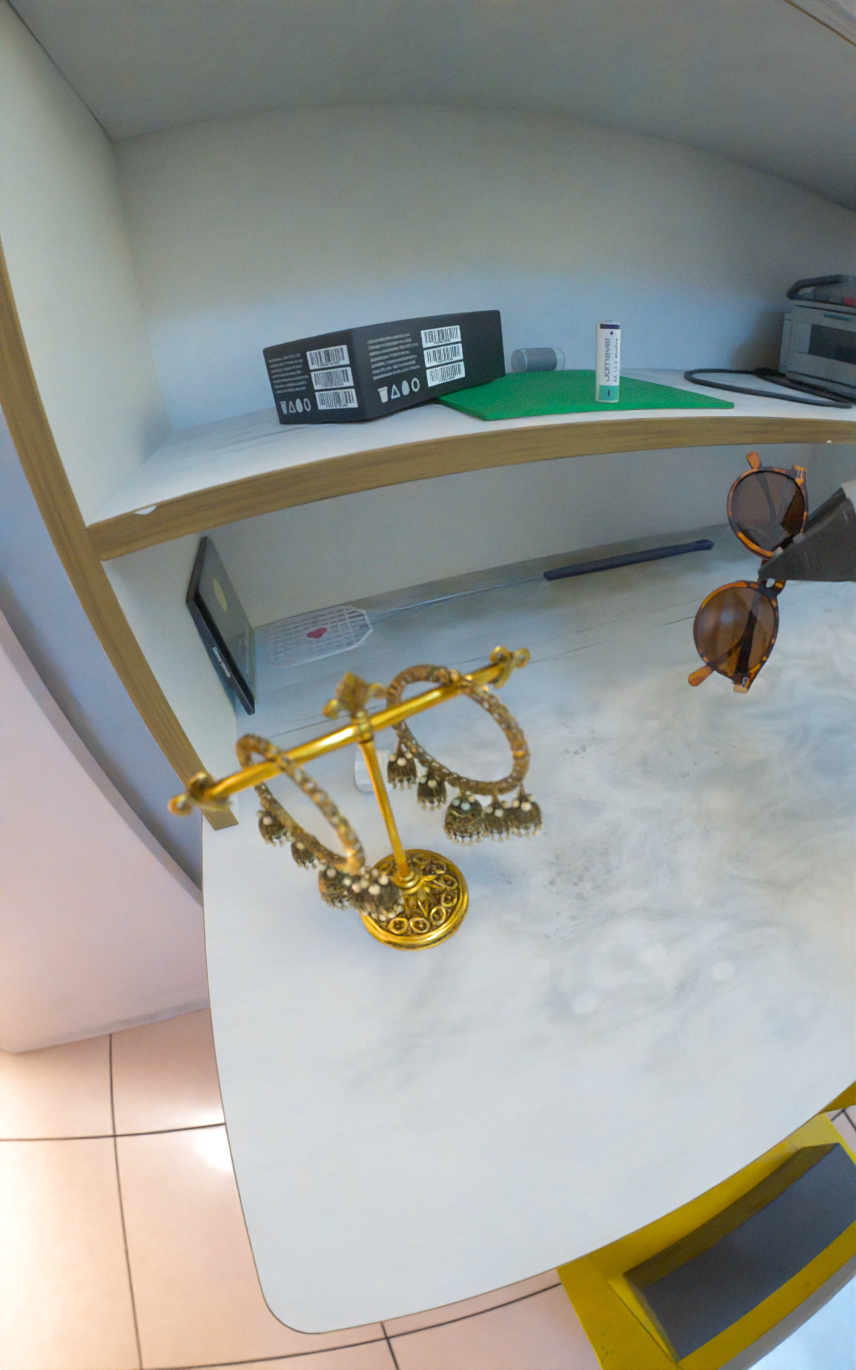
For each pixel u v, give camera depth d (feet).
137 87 0.532
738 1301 0.828
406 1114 0.639
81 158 0.553
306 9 0.435
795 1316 0.337
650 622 1.635
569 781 1.157
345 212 1.077
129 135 0.714
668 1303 0.881
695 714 1.288
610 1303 0.674
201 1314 1.260
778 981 0.733
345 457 0.728
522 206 1.192
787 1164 1.321
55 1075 2.243
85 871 1.743
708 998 0.737
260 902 0.957
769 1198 1.123
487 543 1.925
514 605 1.768
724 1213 1.230
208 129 0.793
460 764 1.224
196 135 0.793
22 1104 2.024
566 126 1.031
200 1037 2.612
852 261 1.534
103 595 0.706
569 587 1.841
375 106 0.883
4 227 0.354
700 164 1.176
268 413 1.254
